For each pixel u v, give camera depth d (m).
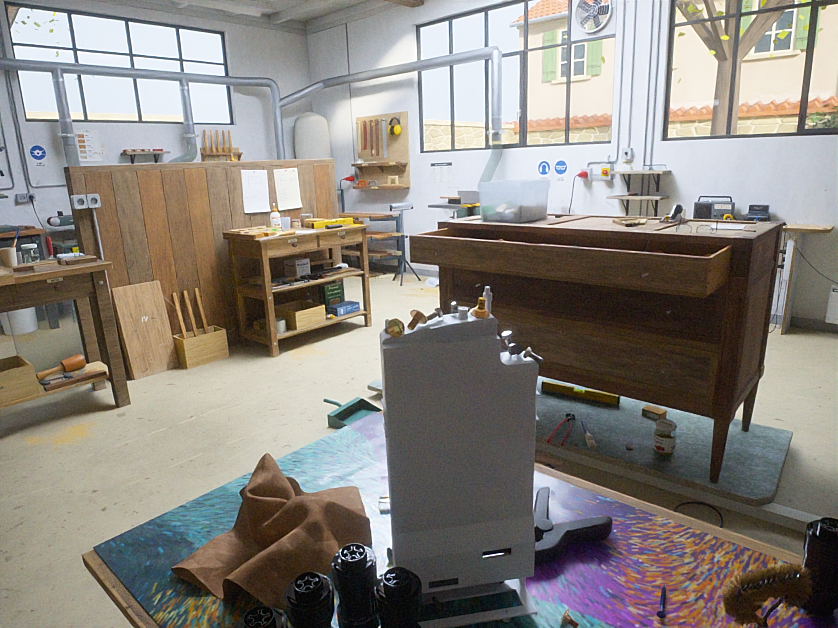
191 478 2.259
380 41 5.935
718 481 1.980
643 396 2.059
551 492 0.878
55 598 1.613
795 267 3.731
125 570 0.730
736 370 1.818
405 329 0.553
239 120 6.208
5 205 4.681
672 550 0.733
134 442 2.581
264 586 0.643
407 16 5.622
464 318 0.548
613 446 2.260
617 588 0.672
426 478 0.582
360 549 0.596
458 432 0.573
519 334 2.376
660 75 4.175
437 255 2.239
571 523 0.756
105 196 3.194
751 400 2.276
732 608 0.557
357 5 6.034
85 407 2.995
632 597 0.656
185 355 3.511
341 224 4.019
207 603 0.670
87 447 2.544
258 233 3.588
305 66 6.742
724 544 0.739
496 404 0.572
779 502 1.951
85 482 2.247
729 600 0.558
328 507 0.742
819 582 0.601
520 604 0.654
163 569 0.731
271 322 3.648
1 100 4.534
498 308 2.415
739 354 1.817
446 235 2.486
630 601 0.650
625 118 4.425
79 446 2.555
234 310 3.958
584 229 2.065
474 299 2.493
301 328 3.880
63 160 4.962
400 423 0.560
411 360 0.536
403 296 5.325
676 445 2.245
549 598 0.661
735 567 0.696
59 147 4.920
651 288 1.688
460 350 0.541
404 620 0.540
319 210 4.388
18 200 4.709
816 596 0.603
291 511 0.732
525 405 0.578
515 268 2.006
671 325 1.933
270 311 3.628
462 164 5.595
